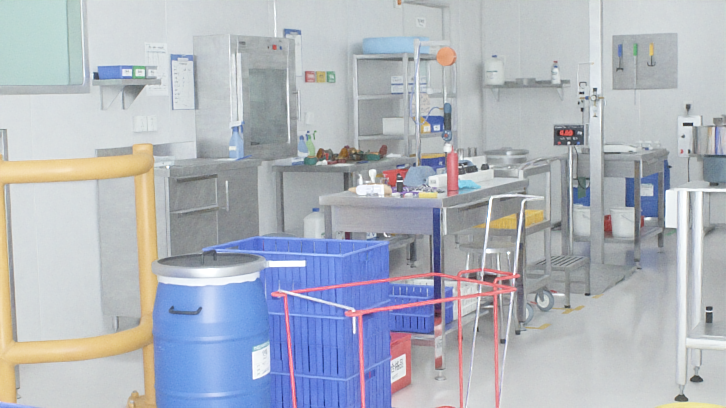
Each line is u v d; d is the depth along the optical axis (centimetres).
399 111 954.0
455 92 930.8
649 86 1057.6
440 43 605.2
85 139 599.5
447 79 1053.5
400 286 550.8
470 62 1098.5
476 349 567.6
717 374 506.1
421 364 538.5
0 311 405.5
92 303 607.5
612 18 1068.1
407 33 981.0
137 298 602.9
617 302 684.9
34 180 404.7
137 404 464.3
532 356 549.7
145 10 643.0
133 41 633.9
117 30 621.2
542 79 1102.5
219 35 676.6
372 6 904.0
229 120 678.9
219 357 375.2
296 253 423.0
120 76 595.7
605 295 709.3
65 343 411.0
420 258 887.4
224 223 636.0
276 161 766.7
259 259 388.5
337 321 418.9
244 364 379.5
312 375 425.2
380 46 851.1
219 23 710.5
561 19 1089.1
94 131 605.9
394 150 946.7
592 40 804.1
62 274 585.7
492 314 656.6
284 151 727.7
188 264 387.4
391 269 834.5
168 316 377.6
